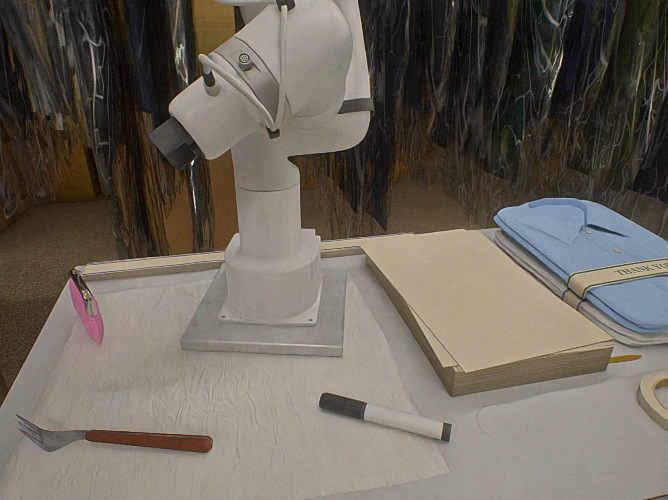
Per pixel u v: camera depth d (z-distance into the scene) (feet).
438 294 2.074
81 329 2.030
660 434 1.559
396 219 7.573
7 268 5.977
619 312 1.977
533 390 1.736
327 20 1.192
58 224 7.229
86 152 7.891
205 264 2.505
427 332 1.831
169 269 2.470
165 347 1.930
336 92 1.362
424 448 1.493
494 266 2.314
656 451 1.498
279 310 1.961
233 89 1.153
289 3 1.176
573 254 2.349
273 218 1.850
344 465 1.433
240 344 1.881
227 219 6.427
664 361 1.892
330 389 1.724
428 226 7.337
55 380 1.748
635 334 1.945
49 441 1.448
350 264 2.595
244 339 1.895
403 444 1.506
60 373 1.782
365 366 1.839
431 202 8.284
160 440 1.452
